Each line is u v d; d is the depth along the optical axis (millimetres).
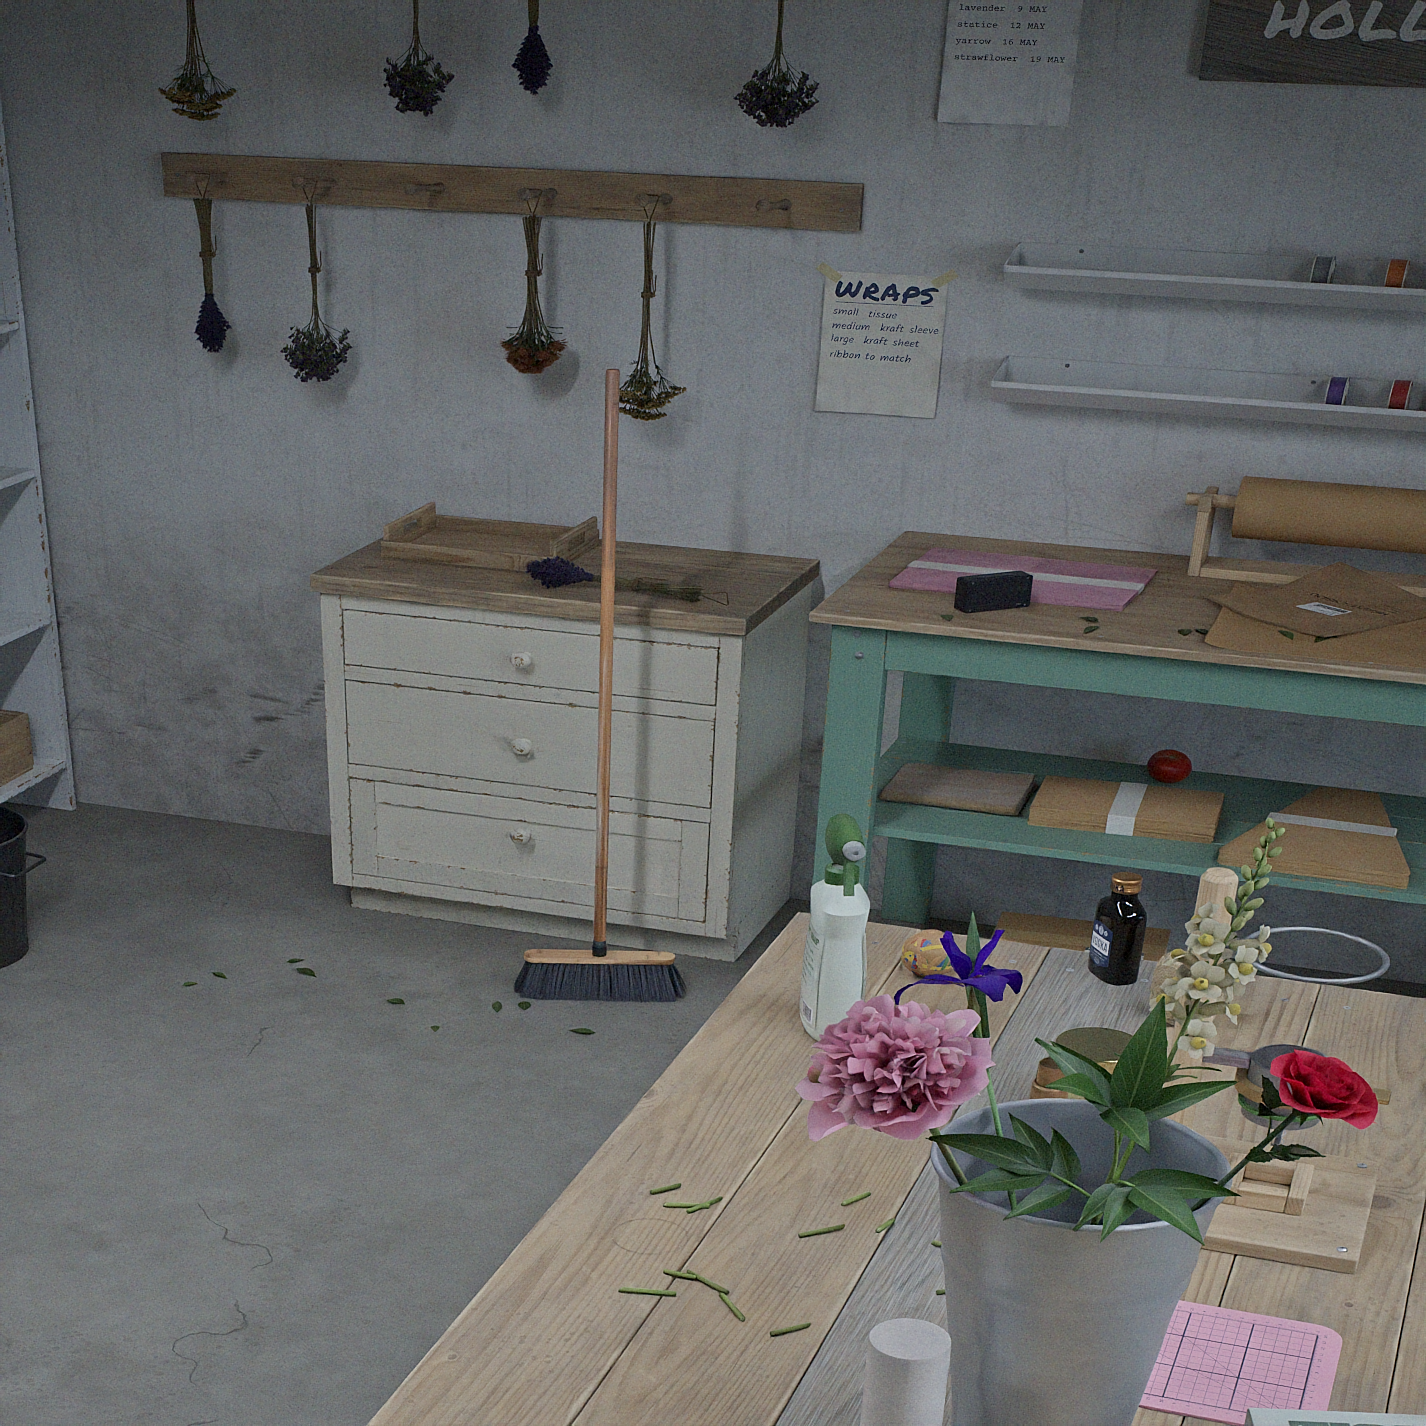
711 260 4395
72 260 4822
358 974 4669
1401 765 4450
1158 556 4371
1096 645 3892
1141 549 4405
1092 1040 2393
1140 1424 1934
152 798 5443
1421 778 4450
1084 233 4155
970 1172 1795
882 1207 2245
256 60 4486
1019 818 4308
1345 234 4018
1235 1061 2173
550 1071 4299
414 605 4481
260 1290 3635
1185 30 3940
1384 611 4038
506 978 4656
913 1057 1602
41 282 4870
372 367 4726
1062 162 4108
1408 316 4050
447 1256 3727
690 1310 2084
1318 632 3915
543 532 4720
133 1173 3957
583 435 4652
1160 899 4749
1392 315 4058
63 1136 4071
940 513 4496
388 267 4609
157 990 4599
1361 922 4633
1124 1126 1497
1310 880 4052
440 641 4501
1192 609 4059
